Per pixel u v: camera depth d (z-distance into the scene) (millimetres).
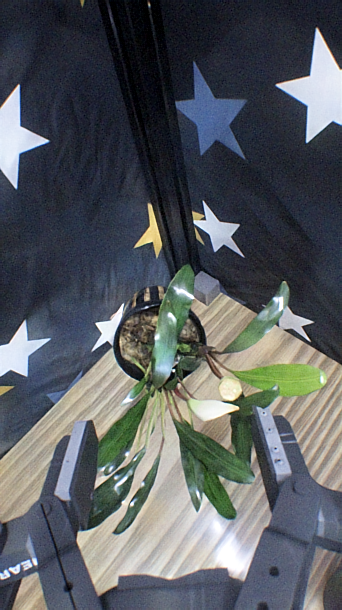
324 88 302
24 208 395
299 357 591
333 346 553
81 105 385
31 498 539
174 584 106
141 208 531
